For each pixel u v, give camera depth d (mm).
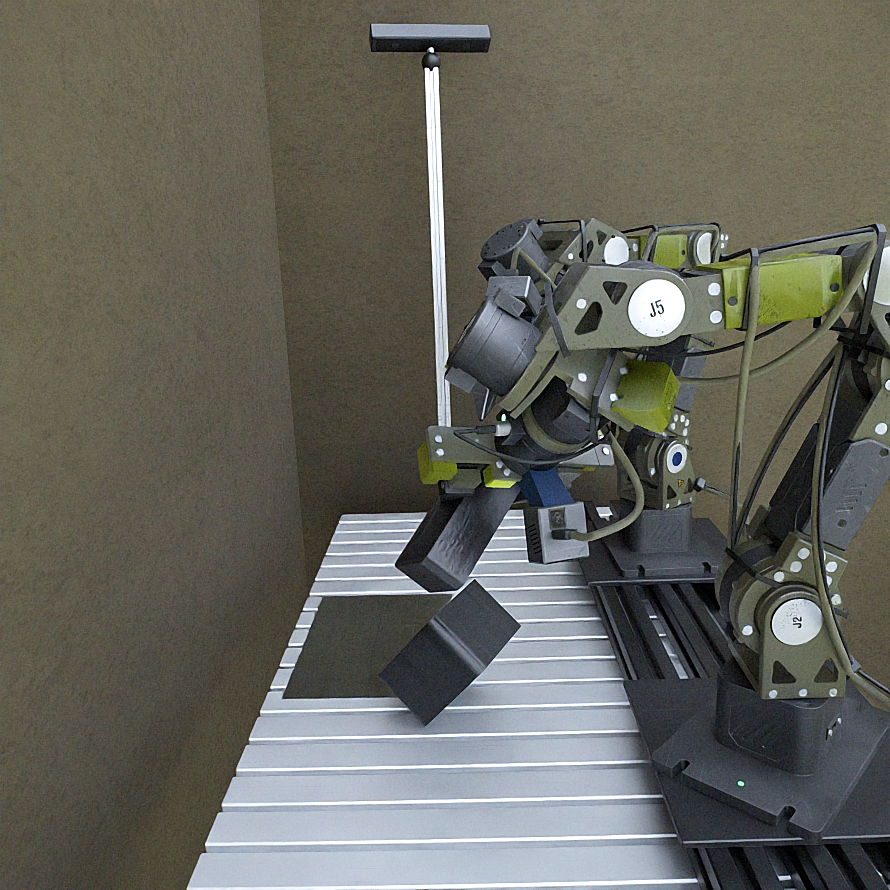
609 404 526
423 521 705
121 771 664
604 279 505
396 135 1235
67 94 604
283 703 800
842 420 561
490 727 749
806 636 565
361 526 1284
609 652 875
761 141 1227
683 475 985
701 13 1182
